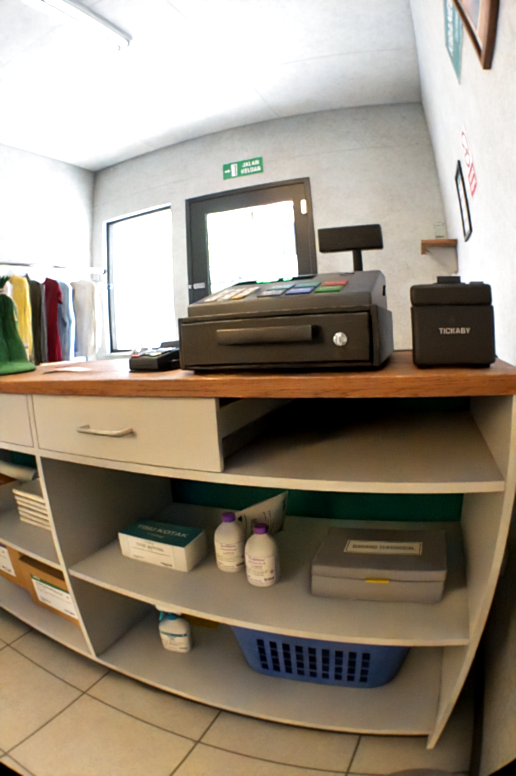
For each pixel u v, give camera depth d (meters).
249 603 0.847
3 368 1.118
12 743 0.587
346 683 0.863
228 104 2.769
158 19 1.593
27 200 3.023
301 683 0.910
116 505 1.194
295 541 1.142
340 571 0.826
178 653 1.060
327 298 0.693
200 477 0.758
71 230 3.583
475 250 1.520
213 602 0.855
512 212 0.828
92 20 1.430
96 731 0.741
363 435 0.935
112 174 3.714
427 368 0.654
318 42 1.929
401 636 0.665
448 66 1.118
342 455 0.800
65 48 1.660
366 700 0.803
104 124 2.809
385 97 2.605
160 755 0.686
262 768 0.653
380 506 1.211
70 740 0.678
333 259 3.054
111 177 3.721
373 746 0.686
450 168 1.880
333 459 0.780
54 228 3.372
